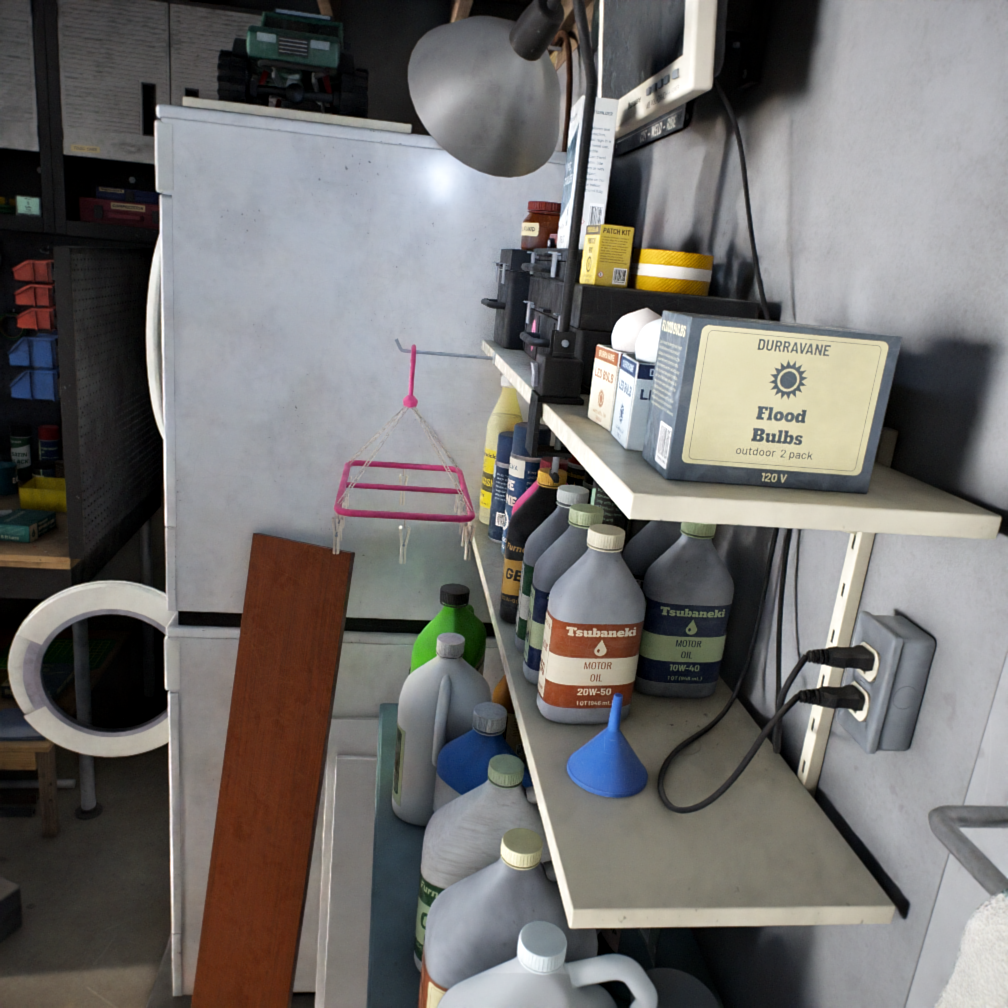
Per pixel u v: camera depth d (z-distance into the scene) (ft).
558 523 3.486
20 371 9.978
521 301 4.739
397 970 3.522
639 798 2.707
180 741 5.932
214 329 5.165
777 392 2.010
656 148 5.156
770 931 3.153
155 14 8.225
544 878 2.959
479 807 3.362
